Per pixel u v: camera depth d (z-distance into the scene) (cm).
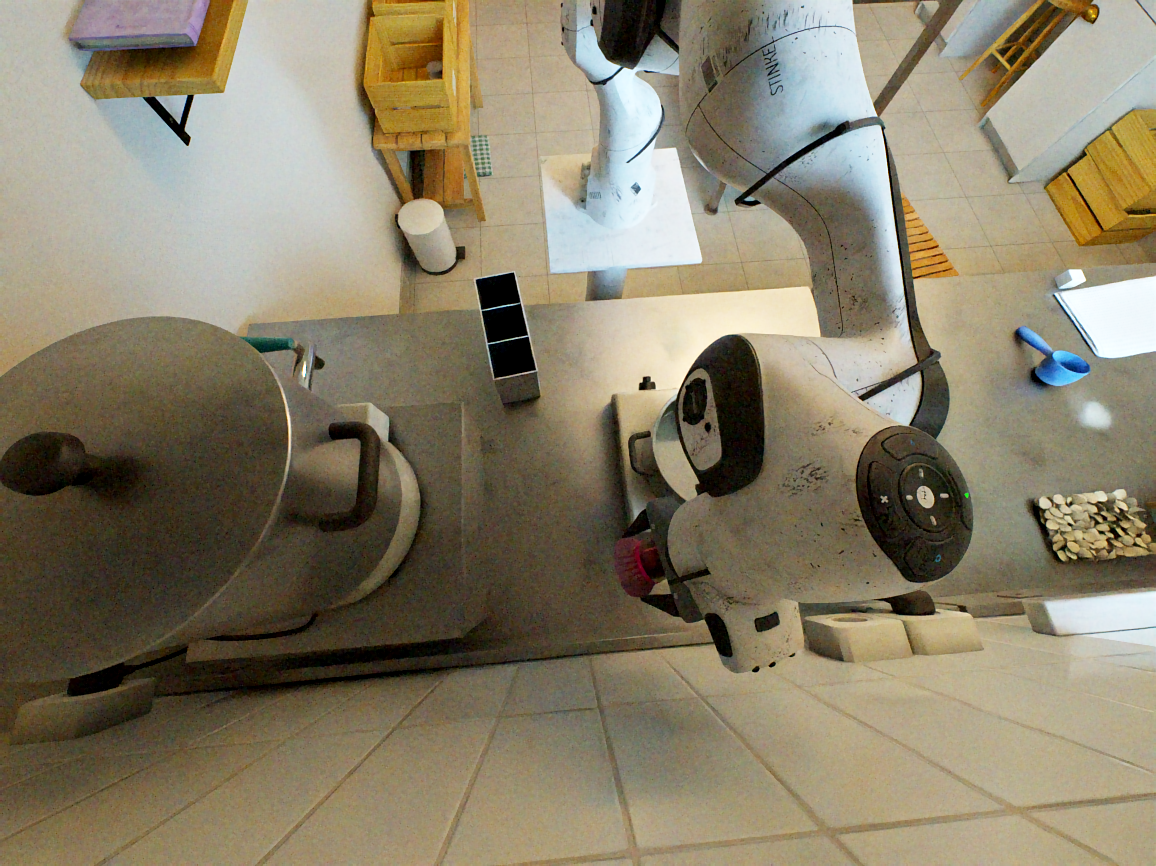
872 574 18.1
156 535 25.9
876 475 17.7
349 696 49.3
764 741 29.6
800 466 20.4
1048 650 43.9
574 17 56.9
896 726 30.1
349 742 35.8
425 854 21.0
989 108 236.8
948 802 21.4
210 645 51.9
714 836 20.4
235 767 32.8
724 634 28.6
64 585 25.0
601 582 70.4
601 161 79.4
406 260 195.1
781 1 23.2
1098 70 179.6
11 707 47.6
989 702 32.7
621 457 72.4
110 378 29.3
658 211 91.9
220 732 41.0
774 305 88.3
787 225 208.9
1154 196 181.3
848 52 24.4
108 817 27.1
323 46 133.2
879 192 27.0
